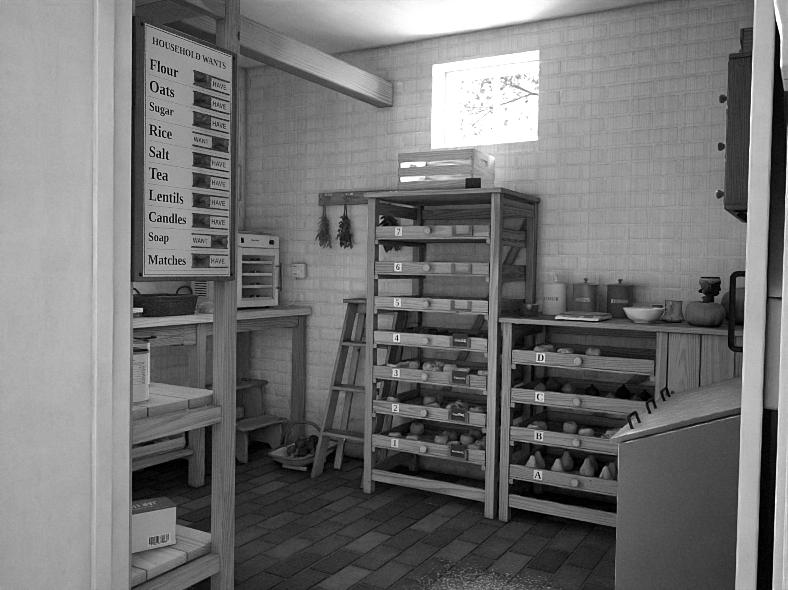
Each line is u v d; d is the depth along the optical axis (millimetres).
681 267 3328
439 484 3402
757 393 812
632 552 1965
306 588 2534
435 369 3460
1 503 1125
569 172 3584
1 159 1108
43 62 1163
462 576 2655
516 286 3735
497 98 3957
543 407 3622
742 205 1827
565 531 3136
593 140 3521
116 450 1309
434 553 2867
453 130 4100
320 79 3524
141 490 3594
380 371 3549
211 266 1546
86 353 1249
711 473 1861
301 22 3738
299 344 4352
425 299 3415
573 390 3291
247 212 4651
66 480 1223
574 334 3586
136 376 1500
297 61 3326
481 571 2701
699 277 3291
